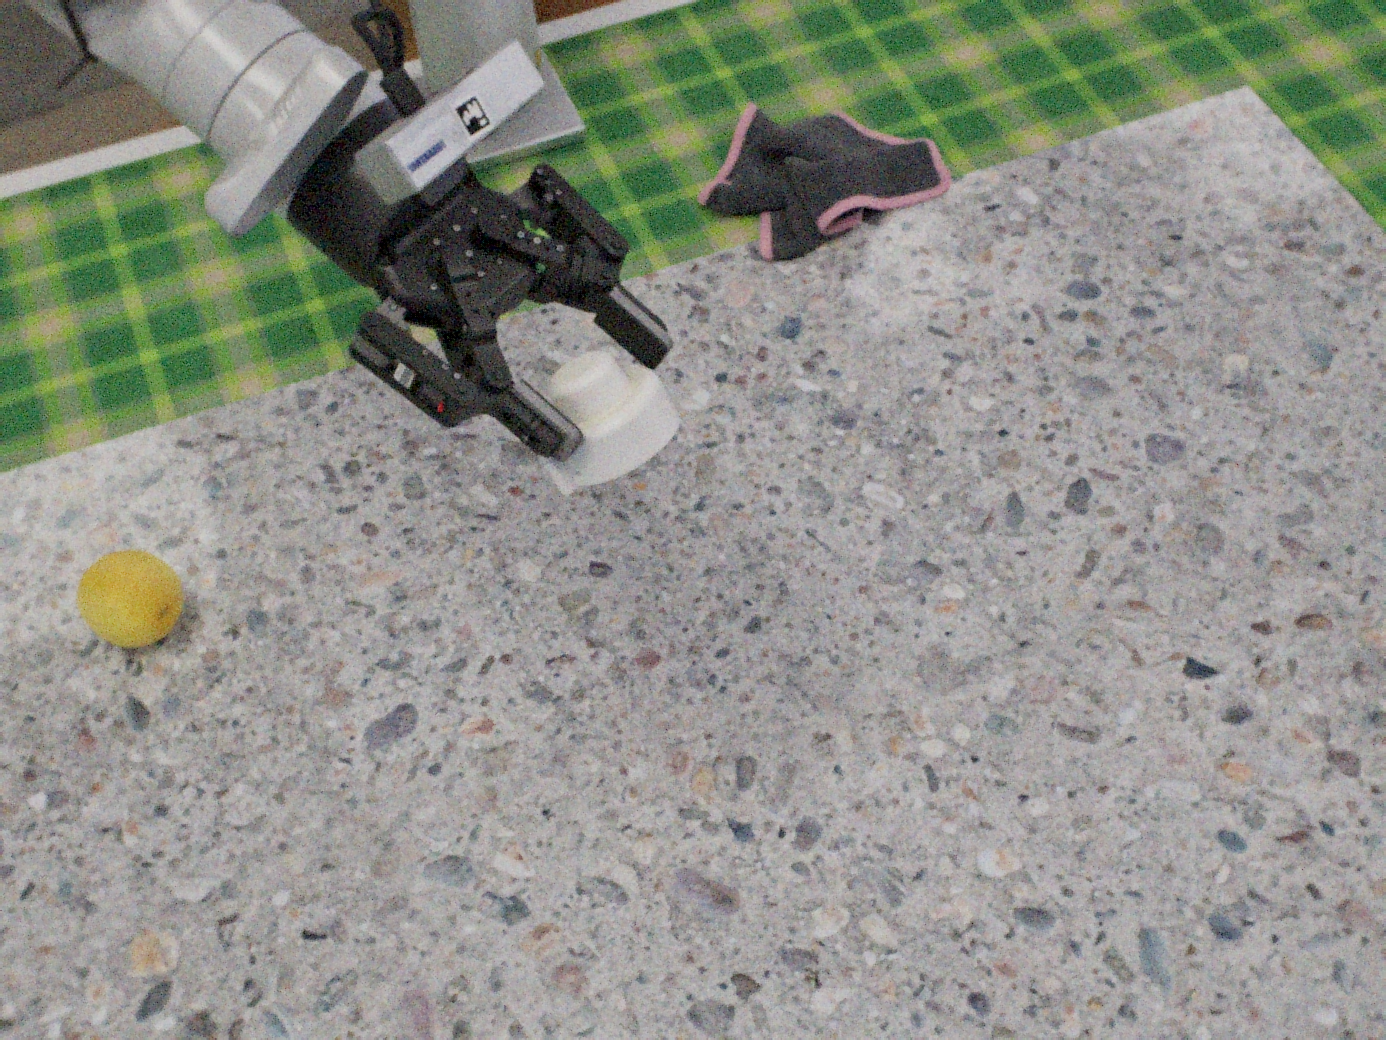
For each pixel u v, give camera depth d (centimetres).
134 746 120.4
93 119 289.5
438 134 81.9
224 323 144.0
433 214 89.1
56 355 143.1
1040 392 134.1
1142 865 110.6
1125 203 145.6
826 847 112.7
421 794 116.8
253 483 133.6
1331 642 119.3
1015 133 151.6
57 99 301.4
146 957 111.2
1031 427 132.1
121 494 133.8
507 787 116.7
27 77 305.5
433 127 81.8
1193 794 113.3
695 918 110.3
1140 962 106.8
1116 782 114.1
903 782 115.1
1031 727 116.9
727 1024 106.2
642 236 147.0
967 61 157.6
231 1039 107.6
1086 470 129.4
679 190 150.0
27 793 118.8
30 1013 109.4
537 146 153.2
